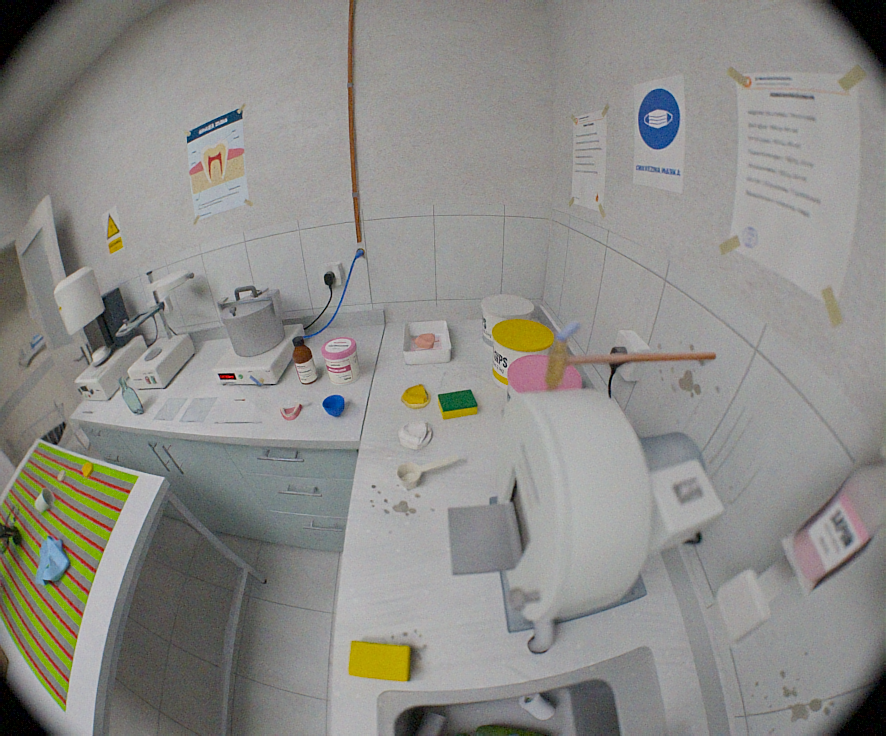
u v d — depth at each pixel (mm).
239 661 722
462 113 807
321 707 634
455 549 396
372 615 403
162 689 400
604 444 266
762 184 196
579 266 859
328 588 1141
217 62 519
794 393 204
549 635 322
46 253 563
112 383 857
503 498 462
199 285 1081
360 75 693
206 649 710
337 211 993
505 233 1068
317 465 845
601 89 486
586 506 234
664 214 442
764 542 210
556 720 296
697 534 224
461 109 798
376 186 952
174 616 786
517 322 913
